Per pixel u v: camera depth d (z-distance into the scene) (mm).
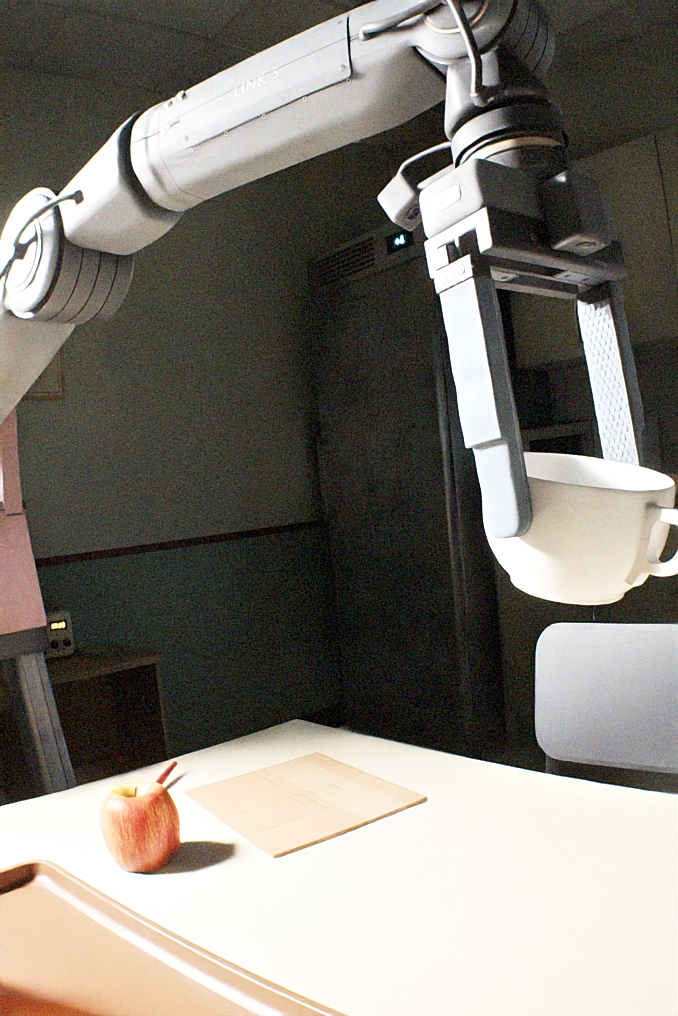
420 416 3060
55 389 2805
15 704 1057
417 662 3154
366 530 3328
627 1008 390
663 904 500
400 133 3960
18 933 513
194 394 3255
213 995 445
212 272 3350
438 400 2994
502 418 377
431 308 3000
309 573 3622
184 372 3227
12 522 1071
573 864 588
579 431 2977
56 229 606
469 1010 418
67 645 2612
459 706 3000
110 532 2949
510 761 2953
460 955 481
